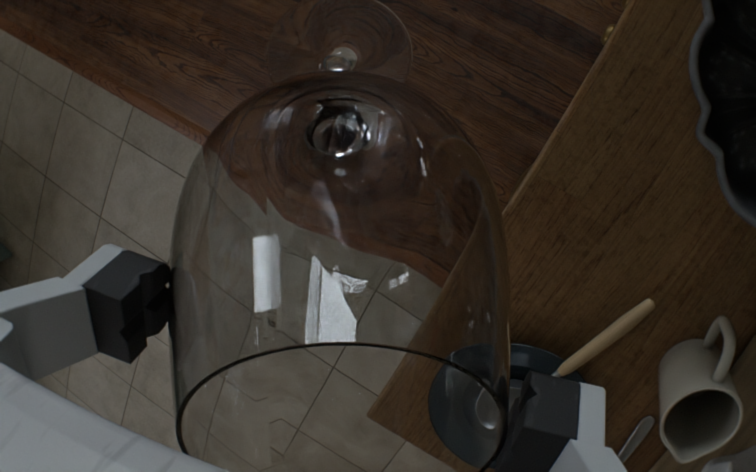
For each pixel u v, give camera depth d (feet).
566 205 1.566
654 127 1.424
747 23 1.217
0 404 0.217
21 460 0.196
